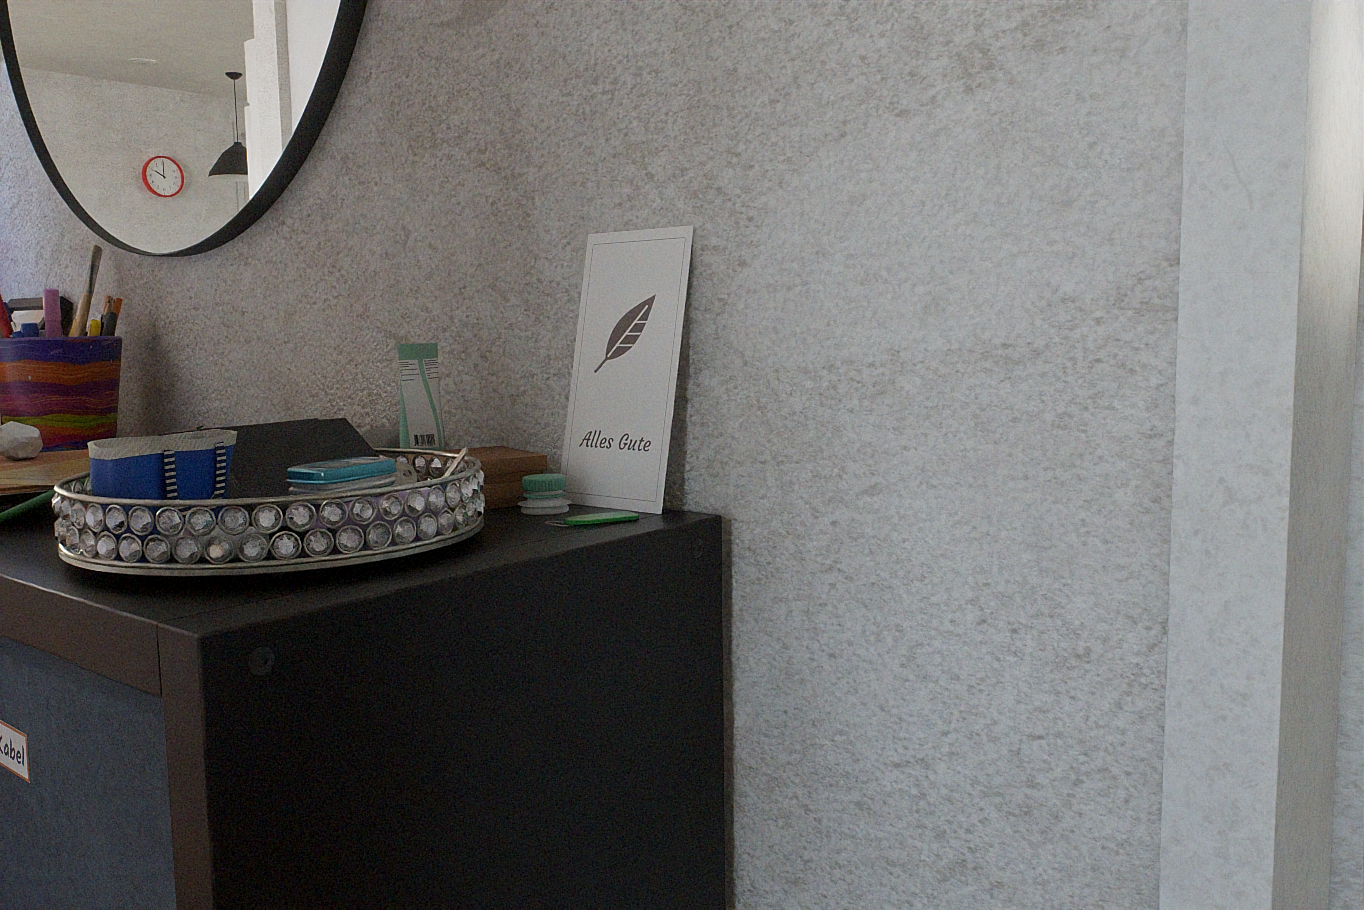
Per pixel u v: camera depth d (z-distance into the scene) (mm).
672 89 837
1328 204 624
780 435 806
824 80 757
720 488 844
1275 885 620
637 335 857
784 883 841
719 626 824
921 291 728
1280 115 577
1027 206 680
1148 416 648
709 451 847
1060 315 674
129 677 565
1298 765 650
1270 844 612
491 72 953
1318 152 596
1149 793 667
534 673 683
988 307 701
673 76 835
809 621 805
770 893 850
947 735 746
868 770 786
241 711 536
